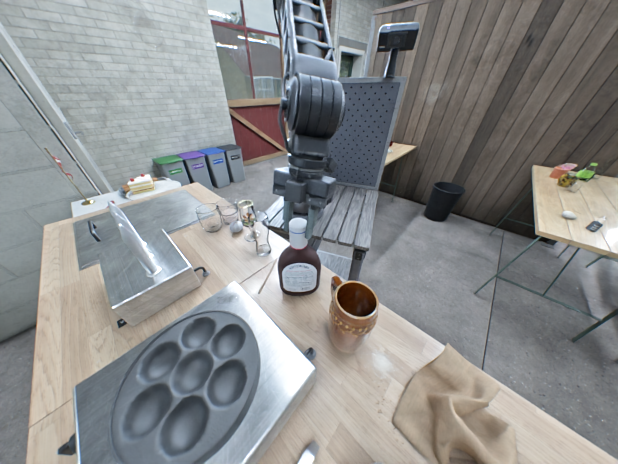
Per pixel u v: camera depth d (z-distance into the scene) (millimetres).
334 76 295
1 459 877
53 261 635
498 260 1876
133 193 1127
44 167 1115
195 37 2499
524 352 1225
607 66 1440
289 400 296
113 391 305
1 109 951
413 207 2709
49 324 466
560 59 1555
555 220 1093
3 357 1207
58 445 309
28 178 1090
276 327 385
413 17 2014
